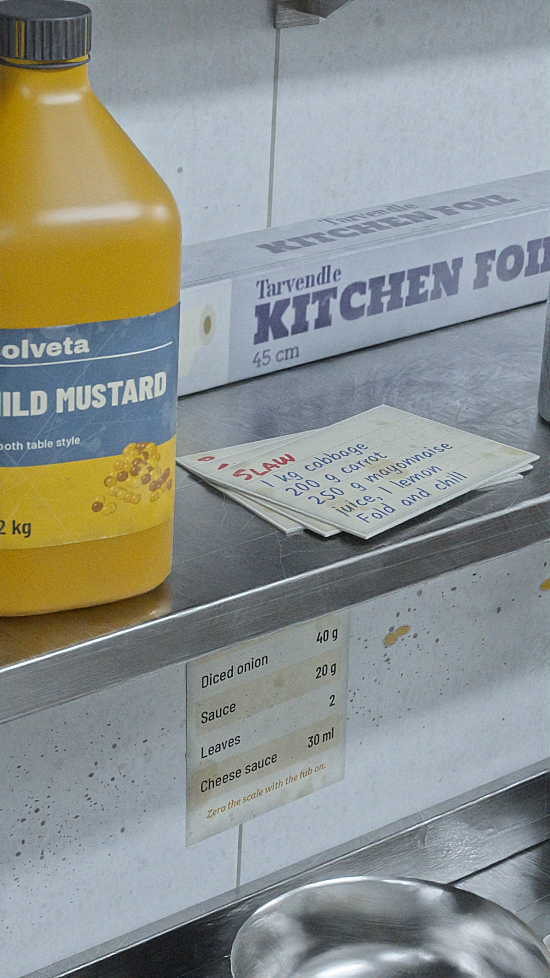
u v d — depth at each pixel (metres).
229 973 1.625
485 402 1.278
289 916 1.581
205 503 1.126
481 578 1.694
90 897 1.534
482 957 1.585
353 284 1.326
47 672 0.971
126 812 1.530
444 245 1.370
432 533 1.107
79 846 1.511
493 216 1.397
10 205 0.928
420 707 1.698
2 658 0.962
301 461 1.170
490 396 1.287
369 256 1.328
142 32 1.322
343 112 1.447
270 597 1.046
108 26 1.305
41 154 0.937
